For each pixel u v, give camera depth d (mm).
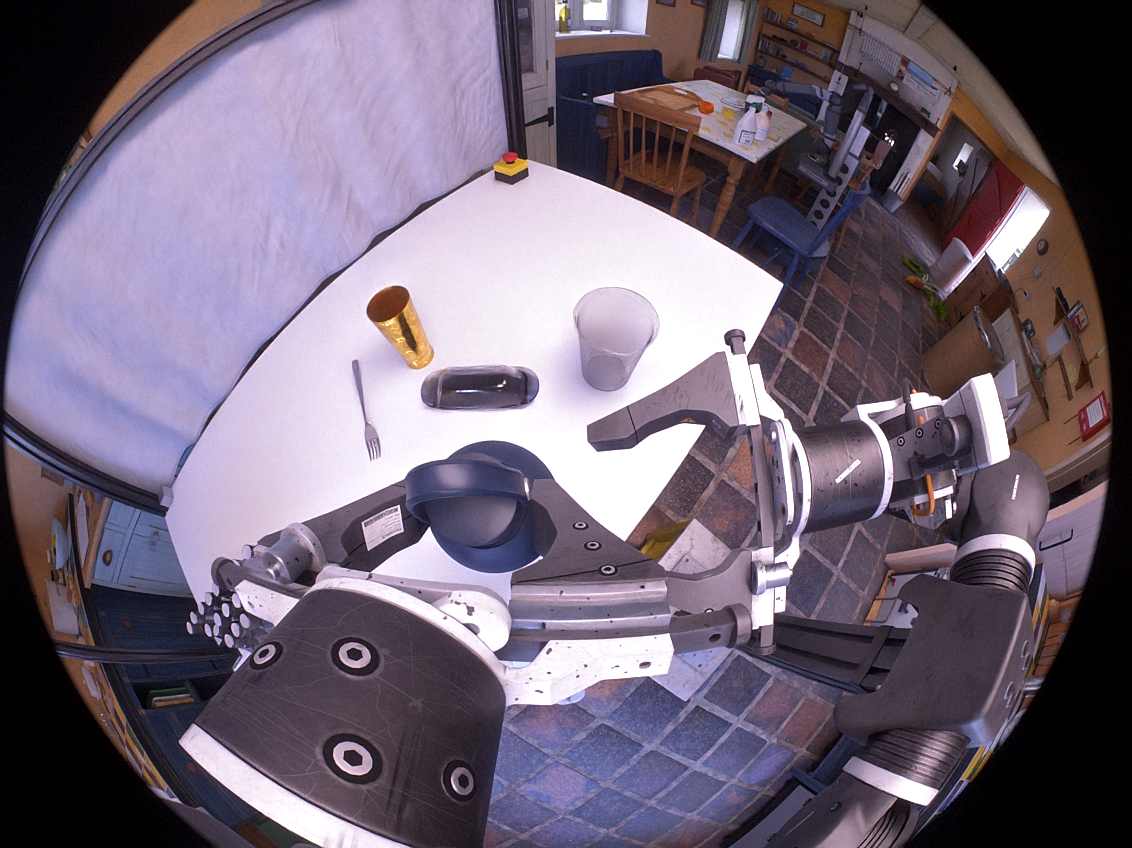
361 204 668
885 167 2188
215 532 477
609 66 1536
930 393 1459
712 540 781
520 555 171
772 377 1486
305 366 621
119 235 172
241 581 78
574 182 834
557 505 135
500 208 787
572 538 110
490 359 614
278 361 630
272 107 297
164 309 356
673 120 994
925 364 1491
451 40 452
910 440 115
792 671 294
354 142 514
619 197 805
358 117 469
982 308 1261
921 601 142
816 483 129
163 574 701
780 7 1404
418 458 547
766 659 349
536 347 622
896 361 1545
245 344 604
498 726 51
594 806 768
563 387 592
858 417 143
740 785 746
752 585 136
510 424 568
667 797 766
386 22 307
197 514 488
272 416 578
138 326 301
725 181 2165
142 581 571
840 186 1162
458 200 812
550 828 708
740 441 1370
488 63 567
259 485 522
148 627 506
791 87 915
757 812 634
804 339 1574
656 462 541
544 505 136
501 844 647
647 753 883
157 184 194
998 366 948
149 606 592
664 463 541
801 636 289
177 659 222
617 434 181
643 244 729
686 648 75
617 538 109
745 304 666
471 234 748
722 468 1329
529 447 553
